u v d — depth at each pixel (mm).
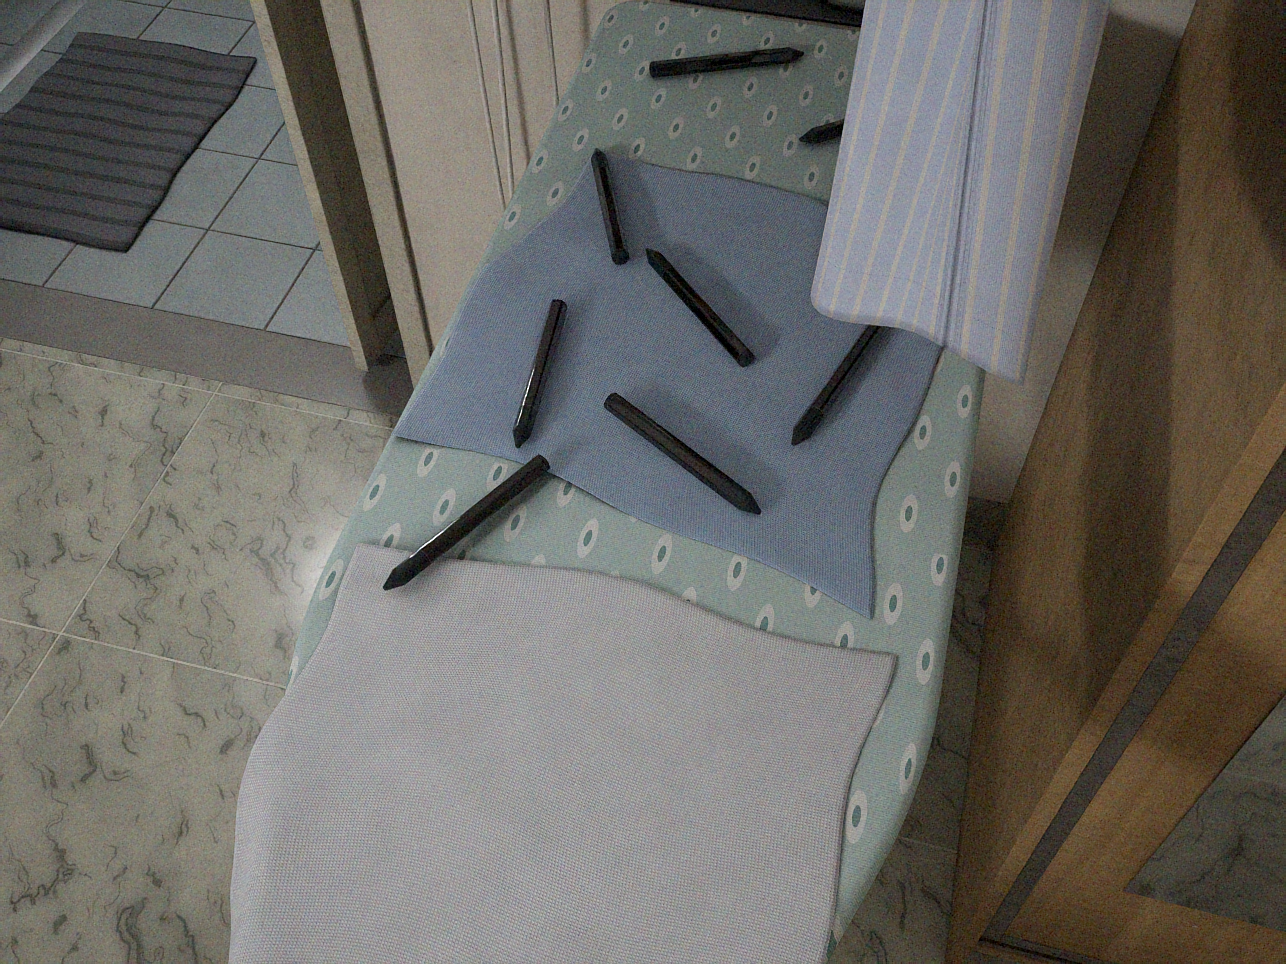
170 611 1700
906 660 645
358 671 643
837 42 979
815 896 570
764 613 663
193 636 1676
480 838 588
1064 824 1083
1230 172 840
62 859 1492
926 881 1466
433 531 697
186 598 1713
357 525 700
